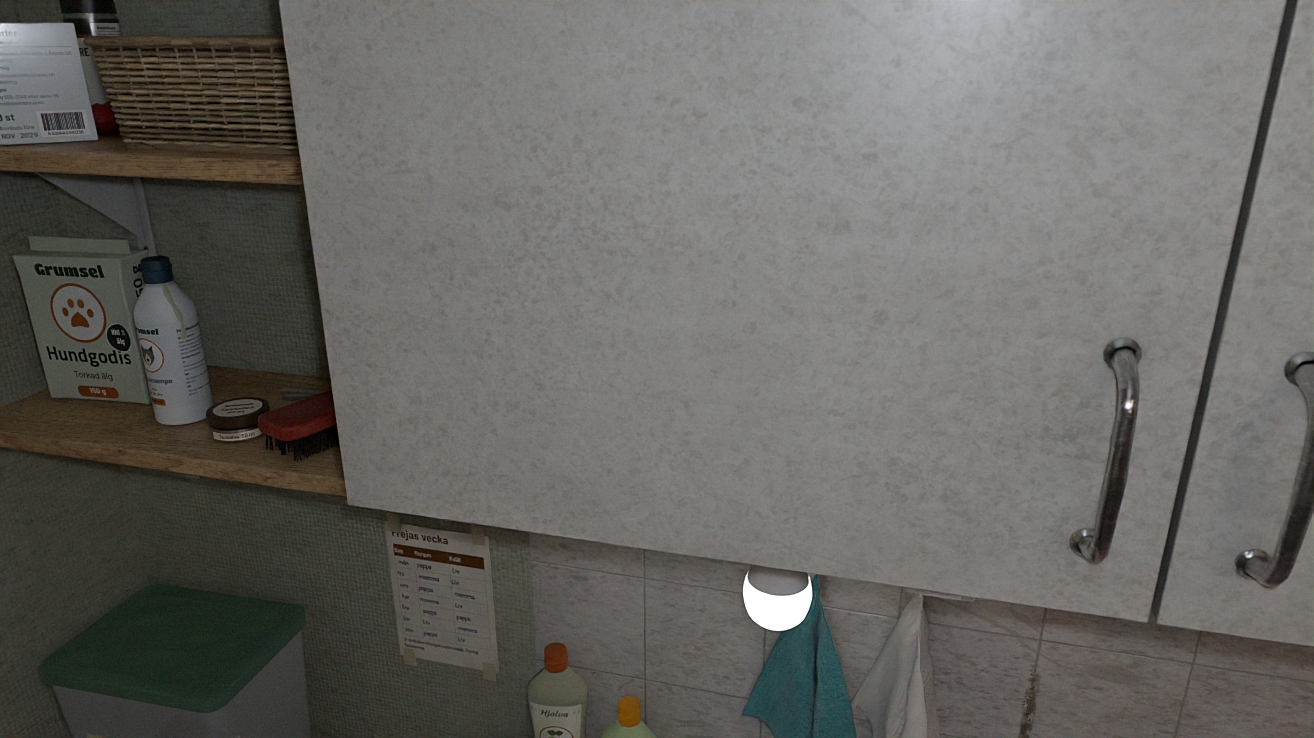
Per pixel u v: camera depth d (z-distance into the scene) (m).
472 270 0.638
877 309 0.571
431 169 0.620
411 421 0.696
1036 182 0.522
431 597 1.214
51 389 1.066
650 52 0.555
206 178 0.802
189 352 0.980
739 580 1.070
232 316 1.147
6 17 1.069
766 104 0.547
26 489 1.151
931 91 0.520
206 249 1.123
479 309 0.647
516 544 1.150
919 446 0.594
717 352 0.610
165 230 1.130
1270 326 0.515
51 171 0.844
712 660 1.120
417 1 0.582
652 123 0.569
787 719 1.052
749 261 0.583
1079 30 0.490
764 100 0.546
